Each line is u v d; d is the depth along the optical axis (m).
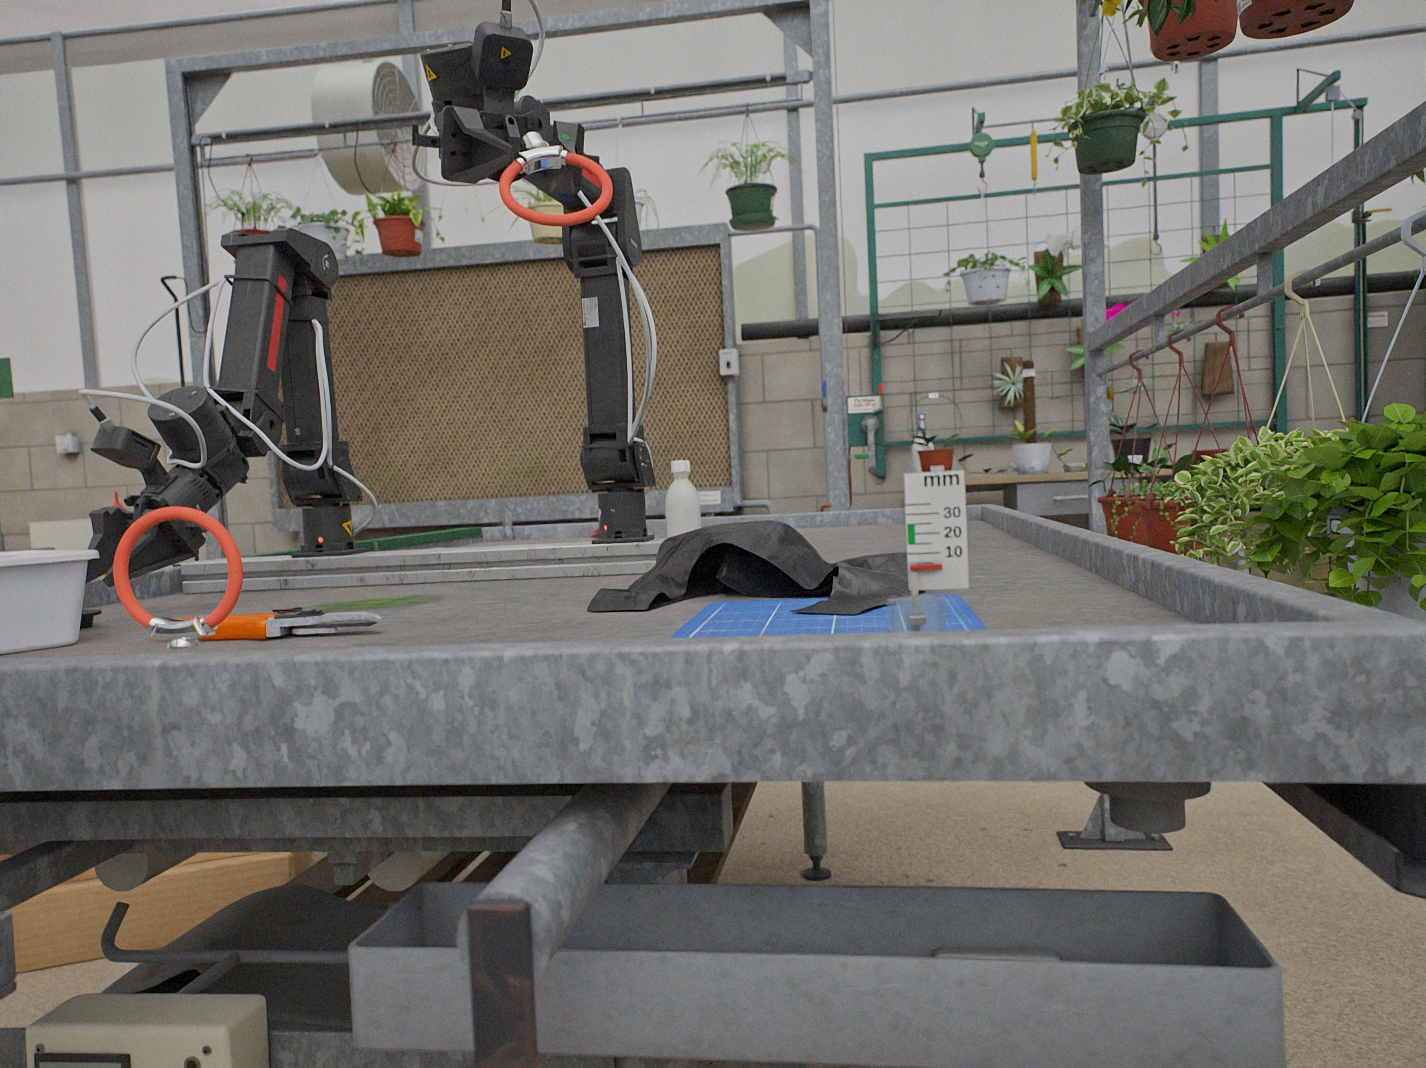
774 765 0.503
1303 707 0.465
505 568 1.351
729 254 4.299
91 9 4.749
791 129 4.388
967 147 4.177
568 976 0.589
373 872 0.865
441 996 0.601
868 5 4.338
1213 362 4.056
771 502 4.342
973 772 0.488
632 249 1.320
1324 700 0.463
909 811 2.600
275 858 2.090
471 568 1.362
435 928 0.704
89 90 4.896
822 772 0.499
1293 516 0.986
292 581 1.381
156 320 1.243
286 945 1.145
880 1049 0.564
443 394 4.509
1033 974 0.549
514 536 2.473
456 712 0.527
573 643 0.534
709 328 4.311
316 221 3.872
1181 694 0.472
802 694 0.499
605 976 0.585
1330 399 4.058
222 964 0.833
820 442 4.367
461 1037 0.601
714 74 4.450
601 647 0.516
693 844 0.718
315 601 1.197
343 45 3.829
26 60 4.935
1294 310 4.060
